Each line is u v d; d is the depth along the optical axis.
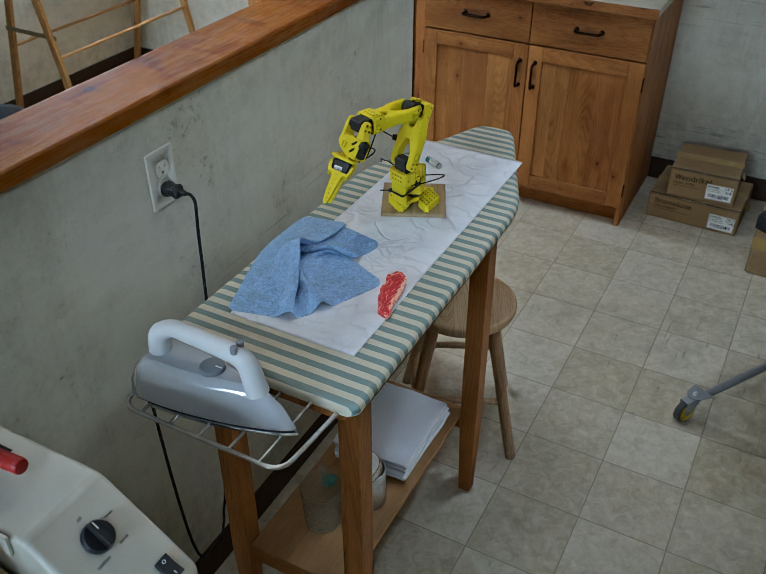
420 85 3.618
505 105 3.442
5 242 1.266
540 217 3.552
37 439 1.440
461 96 3.516
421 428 2.083
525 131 3.449
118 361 1.572
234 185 1.748
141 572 1.043
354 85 2.088
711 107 3.567
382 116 1.627
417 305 1.570
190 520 1.958
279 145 1.859
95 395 1.541
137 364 1.352
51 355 1.414
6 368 1.335
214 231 1.729
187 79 1.510
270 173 1.857
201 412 1.331
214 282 1.779
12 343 1.332
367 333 1.497
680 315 2.998
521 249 3.349
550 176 3.510
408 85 2.366
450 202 1.878
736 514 2.279
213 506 2.035
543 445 2.482
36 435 1.435
